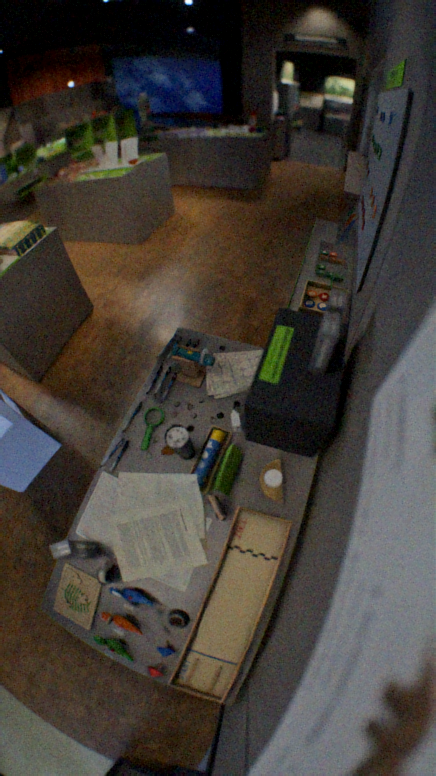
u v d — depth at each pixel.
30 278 1.570
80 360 2.017
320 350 0.659
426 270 0.356
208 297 2.423
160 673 0.403
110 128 5.422
